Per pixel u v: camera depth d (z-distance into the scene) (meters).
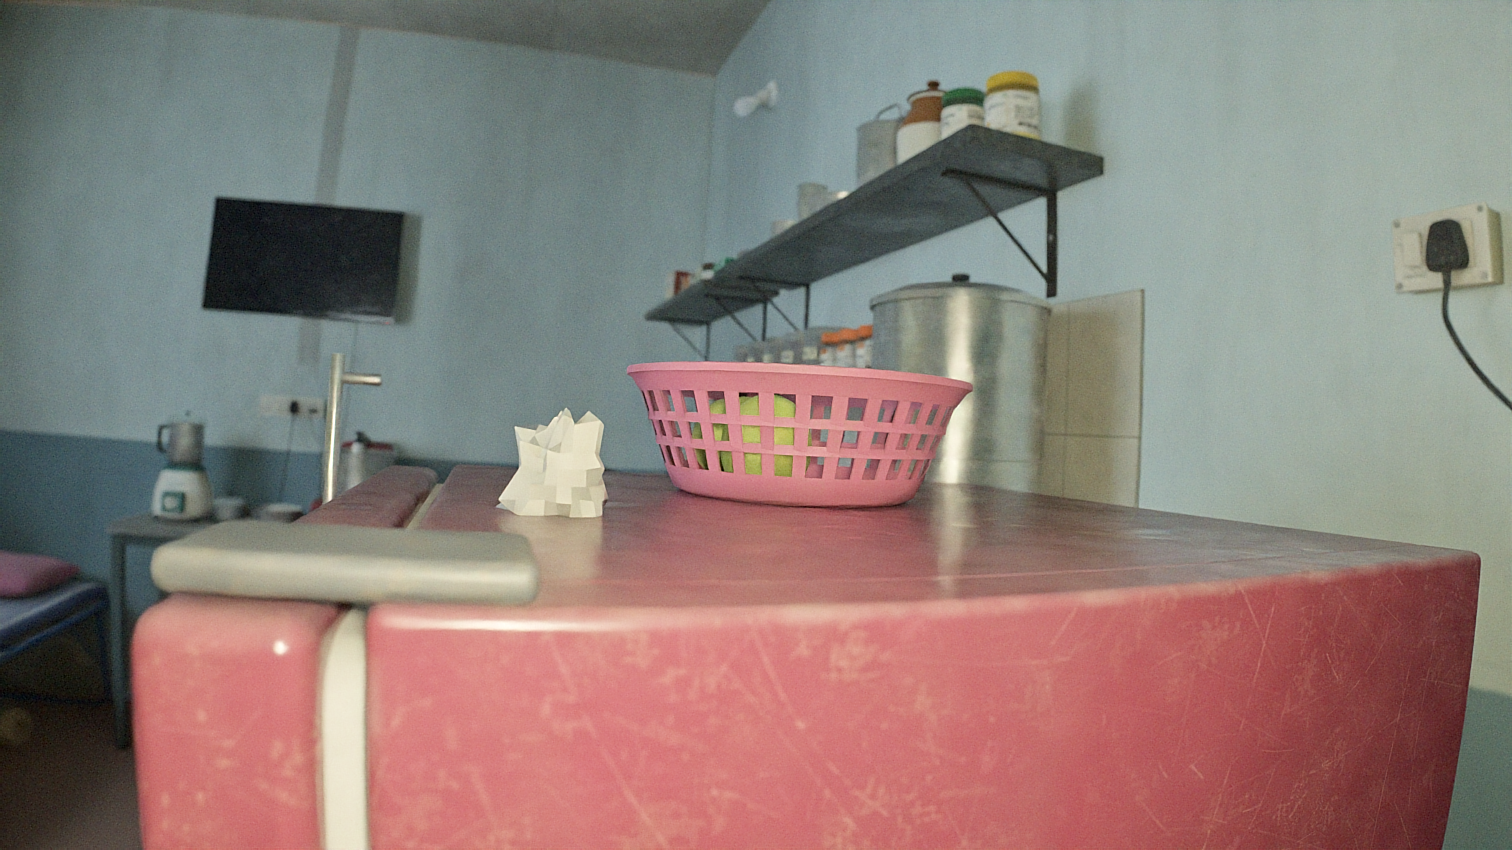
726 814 0.215
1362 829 0.310
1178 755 0.269
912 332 1.023
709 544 0.336
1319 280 0.754
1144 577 0.287
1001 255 1.330
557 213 3.124
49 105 2.516
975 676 0.241
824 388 0.481
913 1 1.670
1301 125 0.775
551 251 3.113
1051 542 0.385
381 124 2.921
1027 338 1.003
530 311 3.081
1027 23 1.274
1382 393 0.678
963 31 1.471
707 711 0.215
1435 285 0.599
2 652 1.784
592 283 3.159
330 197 2.856
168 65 2.665
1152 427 0.981
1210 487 0.881
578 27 2.924
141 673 0.172
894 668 0.233
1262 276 0.826
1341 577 0.303
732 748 0.216
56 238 2.526
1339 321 0.729
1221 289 0.884
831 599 0.238
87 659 2.508
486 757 0.196
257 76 2.774
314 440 2.815
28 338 2.485
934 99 1.304
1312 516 0.744
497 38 3.022
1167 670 0.267
